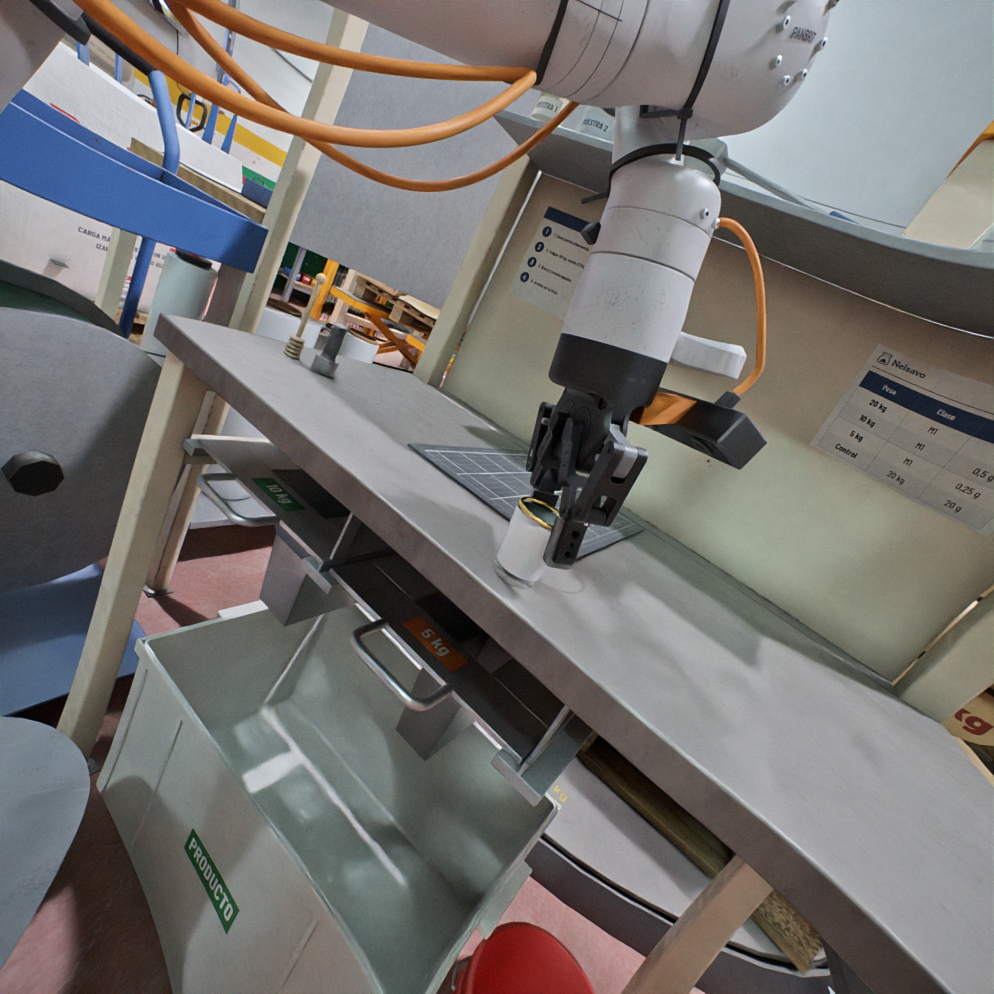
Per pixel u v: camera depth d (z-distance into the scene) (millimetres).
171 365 606
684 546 775
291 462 714
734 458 339
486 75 233
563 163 774
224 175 2422
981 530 609
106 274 1283
